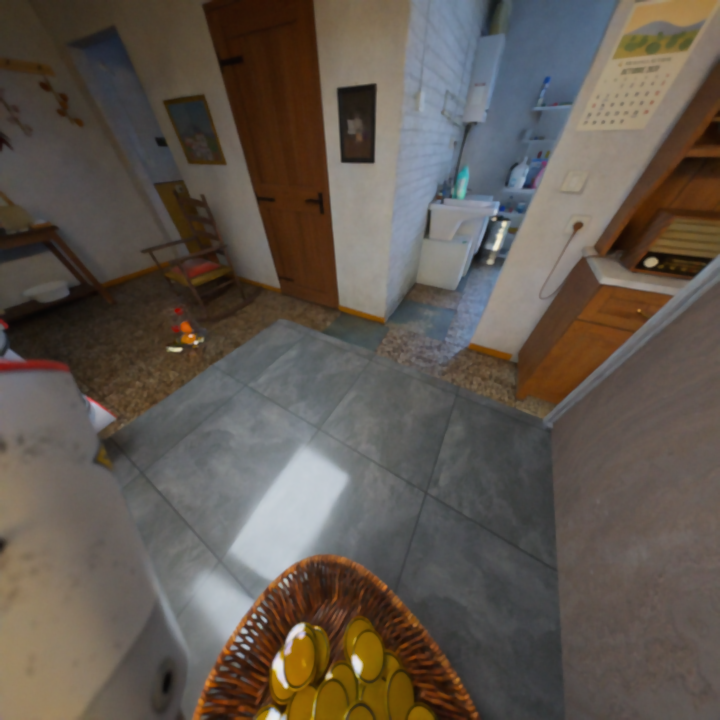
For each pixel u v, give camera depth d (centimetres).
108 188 272.9
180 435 69.7
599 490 44.2
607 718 29.8
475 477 59.9
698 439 31.6
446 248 256.2
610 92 93.9
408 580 46.0
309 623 41.7
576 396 60.4
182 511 55.1
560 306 134.2
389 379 85.2
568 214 121.7
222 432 70.2
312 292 254.3
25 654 5.6
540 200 123.5
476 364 187.7
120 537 8.3
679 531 29.8
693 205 100.6
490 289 283.0
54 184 239.4
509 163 308.5
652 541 32.4
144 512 55.1
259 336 105.4
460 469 61.5
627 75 90.0
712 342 34.5
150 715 7.2
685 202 101.1
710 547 26.5
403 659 38.3
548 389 143.1
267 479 60.2
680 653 25.6
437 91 166.3
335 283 229.9
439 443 66.8
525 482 58.9
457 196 257.9
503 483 58.8
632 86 90.9
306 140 162.3
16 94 207.3
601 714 30.6
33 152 223.4
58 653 6.0
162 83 186.7
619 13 83.8
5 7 192.0
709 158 92.0
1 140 203.0
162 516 54.4
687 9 77.8
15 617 5.6
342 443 67.2
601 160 105.8
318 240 209.6
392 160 144.2
